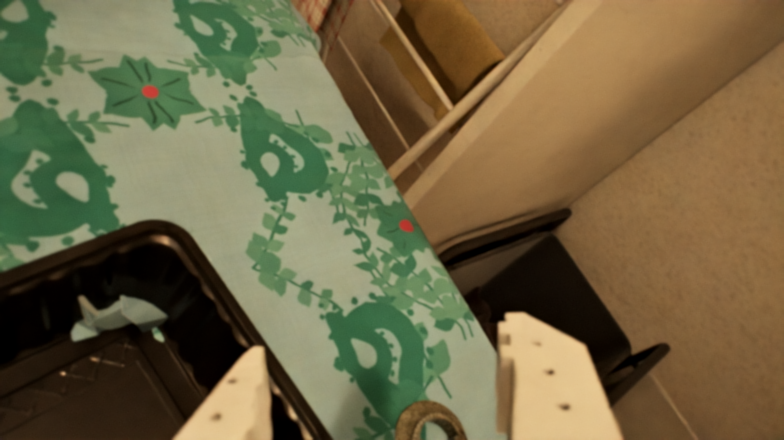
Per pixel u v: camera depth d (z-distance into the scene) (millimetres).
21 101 204
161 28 267
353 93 1434
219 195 226
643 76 533
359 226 257
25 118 201
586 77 454
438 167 488
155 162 219
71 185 195
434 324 244
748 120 756
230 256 212
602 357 908
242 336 164
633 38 431
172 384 172
